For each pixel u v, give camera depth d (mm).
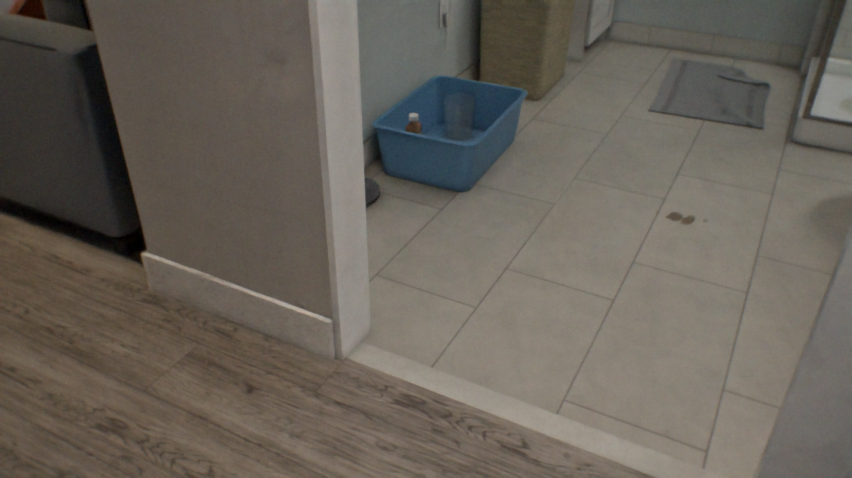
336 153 1433
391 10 2417
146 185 1741
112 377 1653
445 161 2329
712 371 1668
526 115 2920
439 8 2722
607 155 2613
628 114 2927
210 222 1690
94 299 1899
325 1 1269
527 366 1682
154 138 1640
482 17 2968
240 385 1631
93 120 1826
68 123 1841
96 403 1585
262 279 1699
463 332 1785
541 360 1699
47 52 1758
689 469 1428
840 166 2537
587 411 1563
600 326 1804
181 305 1877
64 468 1436
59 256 2069
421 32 2648
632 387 1624
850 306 995
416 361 1697
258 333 1783
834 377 1058
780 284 1951
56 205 2061
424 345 1745
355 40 1387
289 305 1688
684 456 1460
